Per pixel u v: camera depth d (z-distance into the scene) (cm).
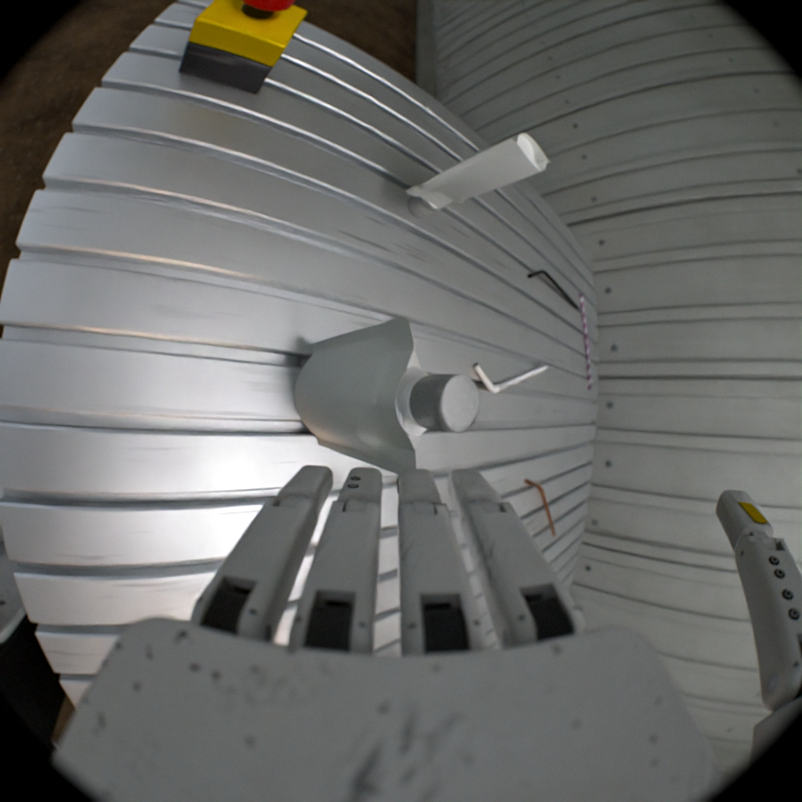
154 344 15.2
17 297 8.4
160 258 14.1
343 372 16.0
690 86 38.4
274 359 20.4
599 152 67.0
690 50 31.5
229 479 17.3
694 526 51.5
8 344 8.3
